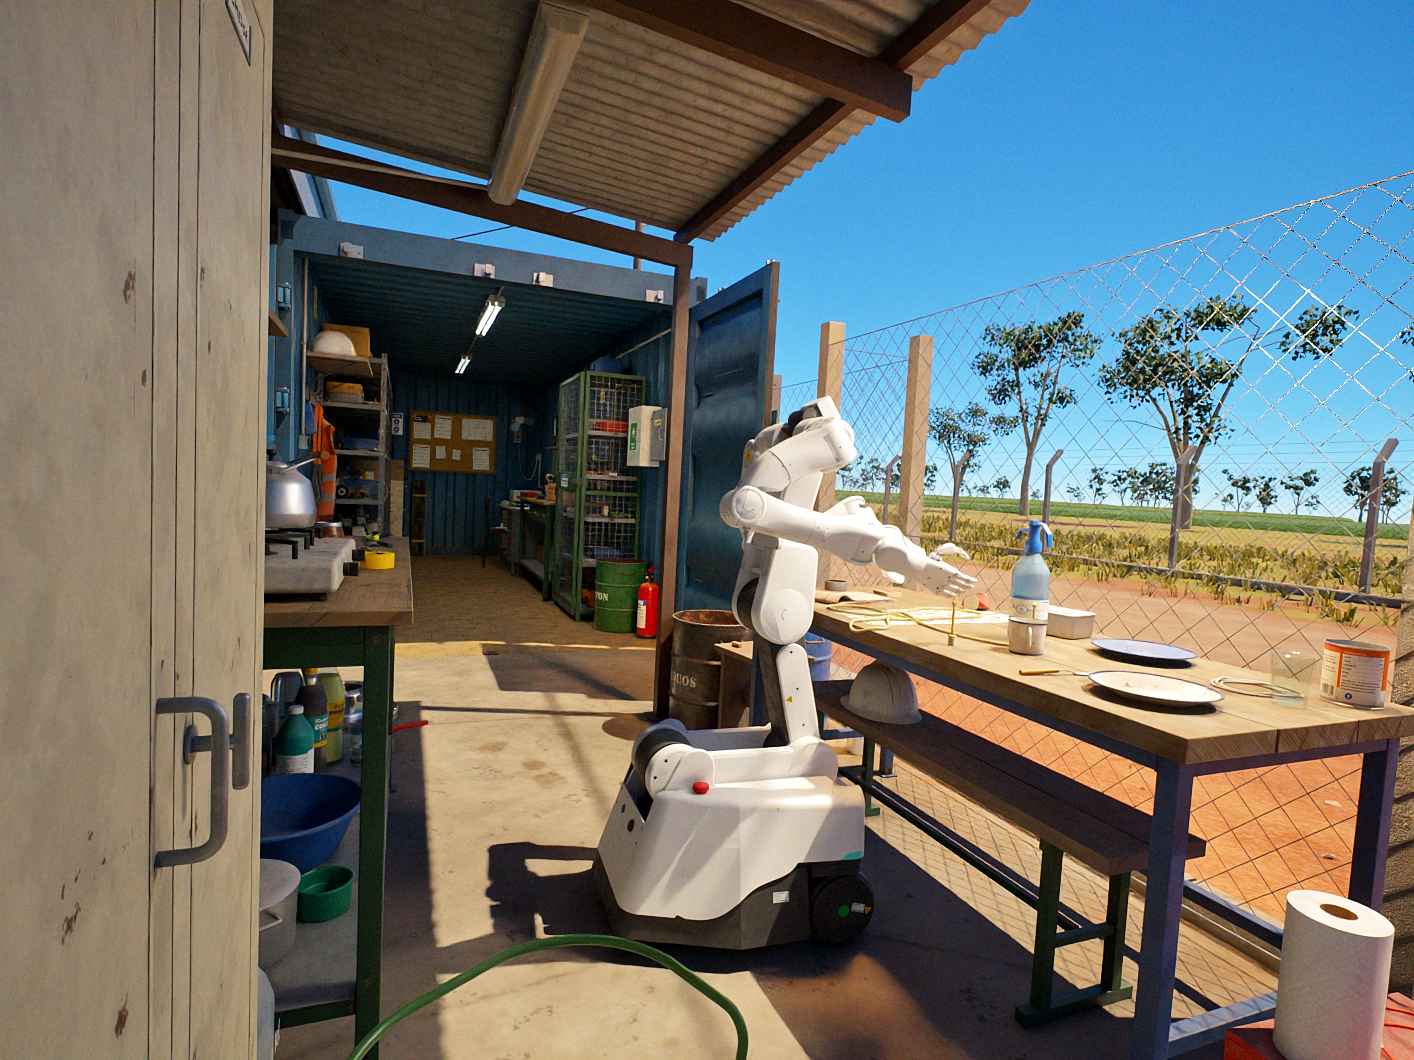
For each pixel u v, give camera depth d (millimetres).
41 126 305
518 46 2172
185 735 536
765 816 1765
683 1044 1496
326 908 1504
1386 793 1477
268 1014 1032
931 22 1790
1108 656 1824
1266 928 1668
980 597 2516
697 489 4821
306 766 2020
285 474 1520
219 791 486
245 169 680
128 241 403
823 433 1694
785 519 1666
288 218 4067
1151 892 1284
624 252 3360
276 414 4117
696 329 4807
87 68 347
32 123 298
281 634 1211
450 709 3540
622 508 6509
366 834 1280
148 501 445
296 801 1894
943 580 1800
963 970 1778
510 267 4512
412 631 5220
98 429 370
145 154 425
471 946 1771
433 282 5192
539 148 2831
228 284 627
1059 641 1993
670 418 3483
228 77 609
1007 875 2242
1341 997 1085
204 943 607
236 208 649
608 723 3456
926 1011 1629
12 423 289
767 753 1910
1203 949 1915
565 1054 1454
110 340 382
